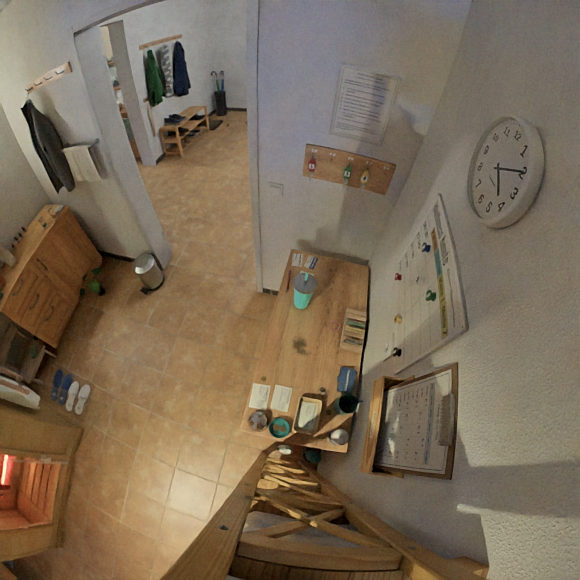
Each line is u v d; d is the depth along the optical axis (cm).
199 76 308.7
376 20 48.7
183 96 297.4
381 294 112.9
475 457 29.8
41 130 85.1
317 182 115.7
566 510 9.8
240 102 393.2
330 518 40.2
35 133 85.1
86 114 90.1
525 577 8.4
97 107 89.0
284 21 54.9
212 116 395.7
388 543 24.4
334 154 99.3
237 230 248.7
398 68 62.1
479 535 20.0
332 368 111.5
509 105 30.4
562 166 20.3
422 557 18.4
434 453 40.1
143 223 171.8
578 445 12.8
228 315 203.4
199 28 239.3
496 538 16.9
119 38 142.1
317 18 52.5
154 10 147.9
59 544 81.7
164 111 273.9
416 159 90.6
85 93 77.6
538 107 22.4
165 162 310.2
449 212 59.3
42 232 136.5
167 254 219.3
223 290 214.3
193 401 167.9
